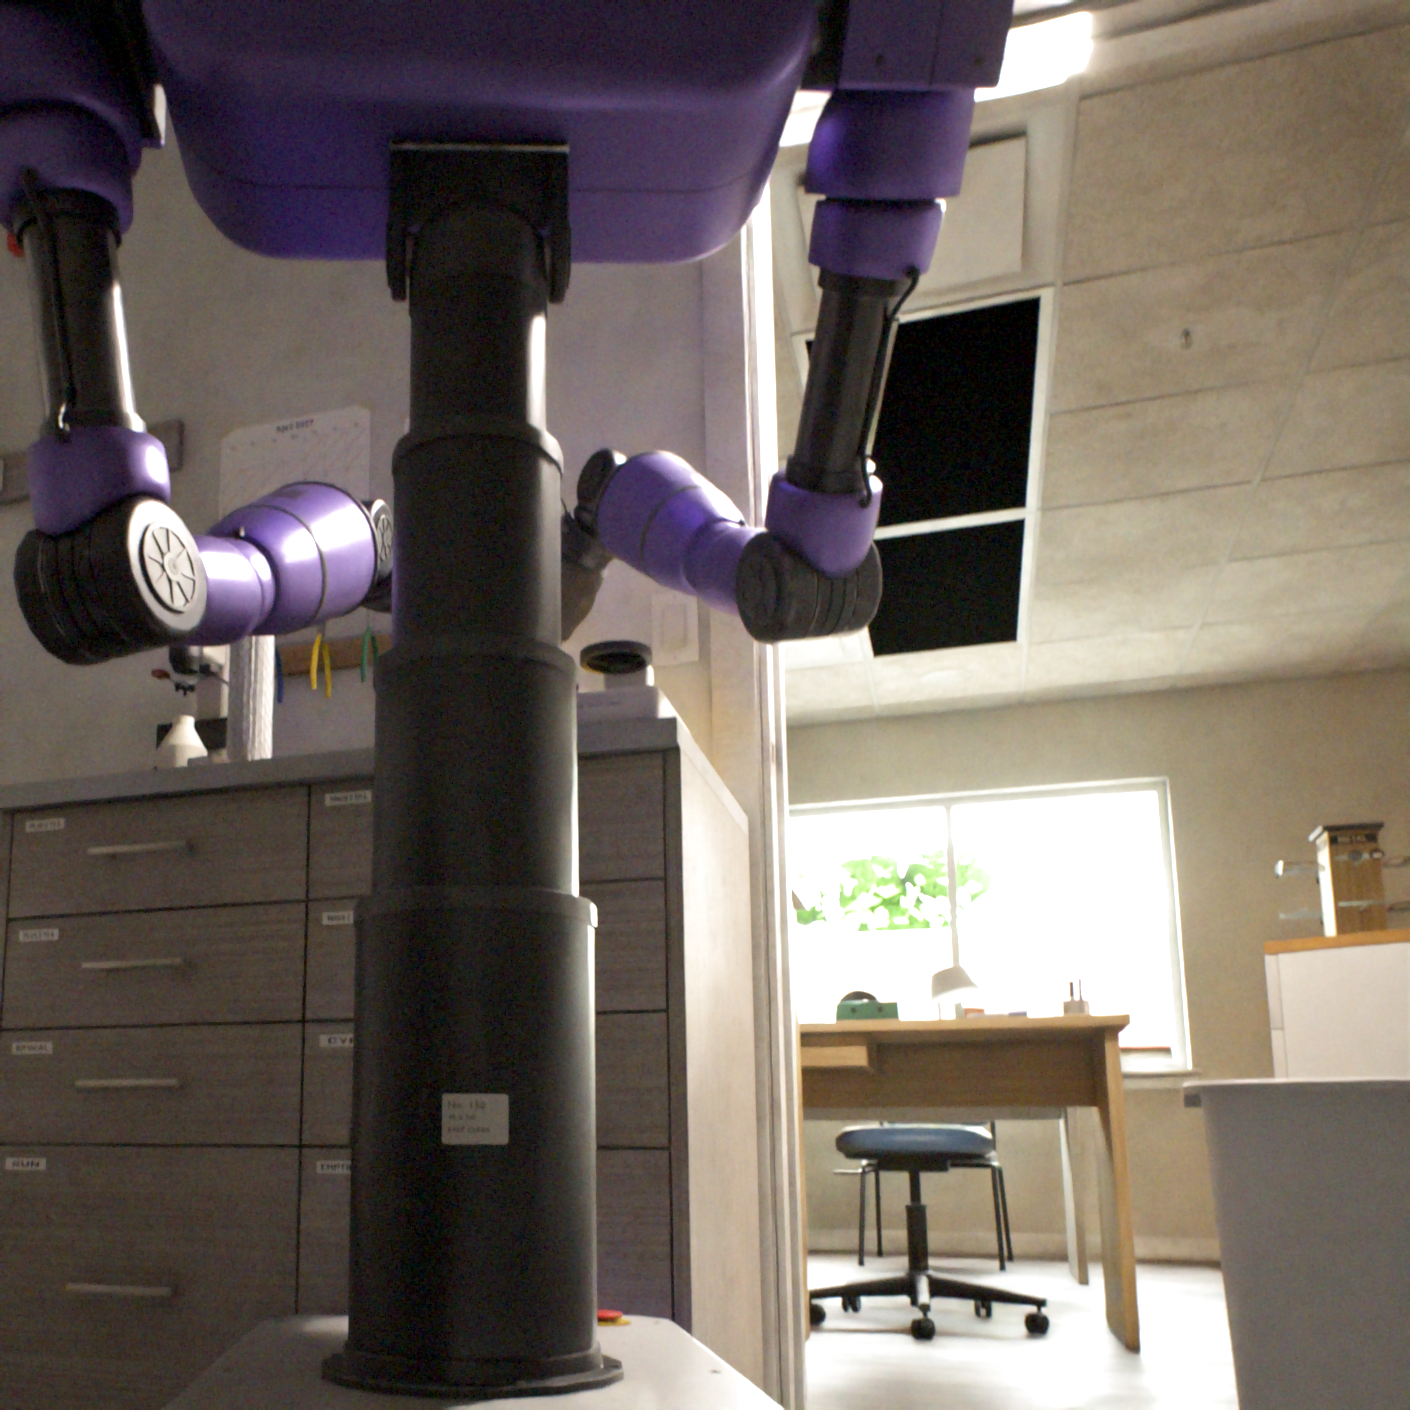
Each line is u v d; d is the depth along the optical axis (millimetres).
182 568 1103
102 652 1102
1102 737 6049
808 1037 3405
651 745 1497
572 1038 923
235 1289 1586
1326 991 2228
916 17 1058
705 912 1593
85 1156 1682
